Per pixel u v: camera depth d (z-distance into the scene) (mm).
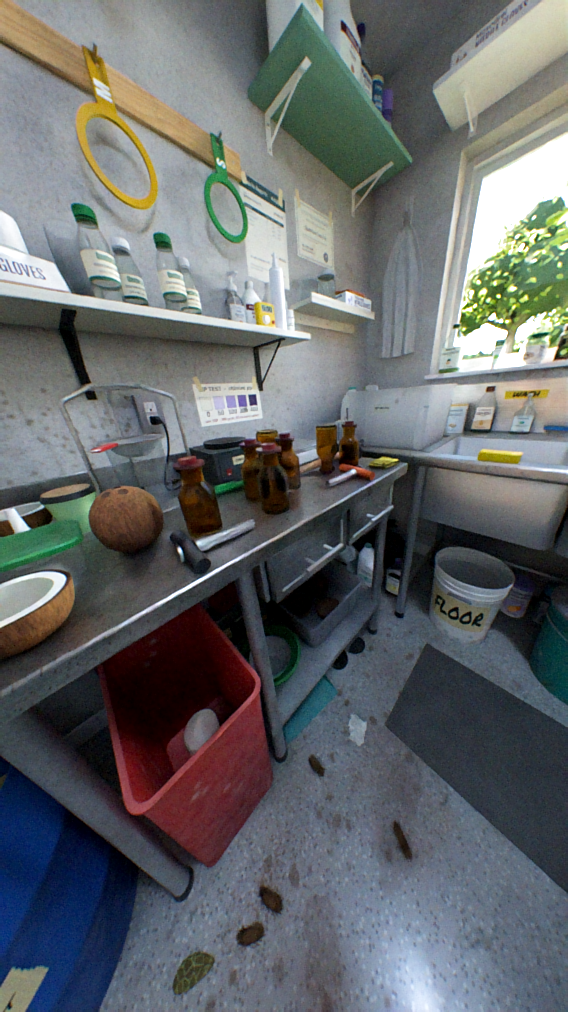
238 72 747
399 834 666
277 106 802
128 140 623
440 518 983
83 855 485
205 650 907
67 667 271
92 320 575
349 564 1568
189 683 895
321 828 689
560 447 958
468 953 526
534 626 1200
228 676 801
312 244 1080
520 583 1199
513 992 489
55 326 597
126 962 542
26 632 253
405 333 1334
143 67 611
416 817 695
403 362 1436
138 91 604
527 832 657
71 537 372
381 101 949
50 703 804
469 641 1131
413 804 717
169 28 625
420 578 1551
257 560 441
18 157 519
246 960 535
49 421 644
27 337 585
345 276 1269
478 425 1194
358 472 732
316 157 987
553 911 561
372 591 1114
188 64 666
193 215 754
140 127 632
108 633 293
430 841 657
